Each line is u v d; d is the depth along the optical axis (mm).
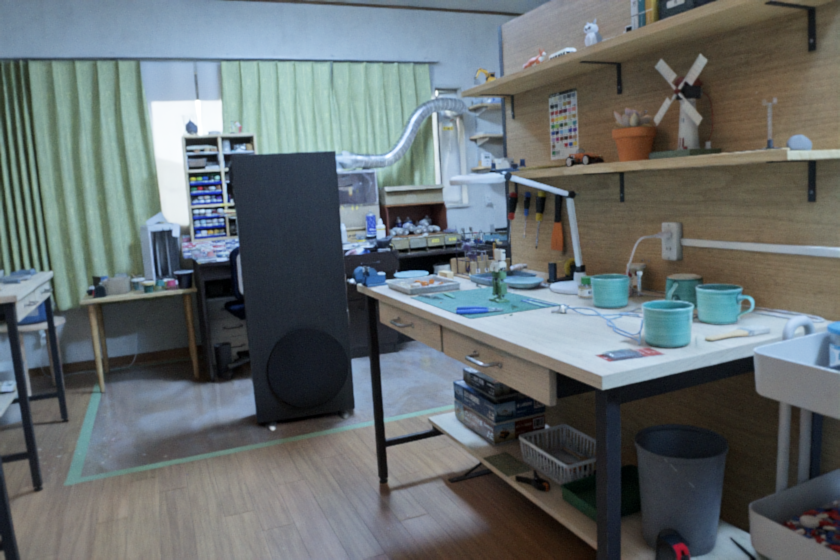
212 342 4008
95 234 3955
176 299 4281
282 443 2682
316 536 1923
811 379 933
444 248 4445
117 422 3045
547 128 2090
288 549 1857
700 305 1302
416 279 2092
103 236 4025
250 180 2744
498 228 4919
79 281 3932
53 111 3815
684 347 1131
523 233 2297
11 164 3719
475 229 5127
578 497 1584
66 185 3852
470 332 1418
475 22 4943
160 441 2771
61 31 3842
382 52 4673
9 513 1657
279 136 4361
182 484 2329
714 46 1441
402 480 2274
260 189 2761
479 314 1530
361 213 4249
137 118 4028
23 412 2269
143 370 4002
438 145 5018
